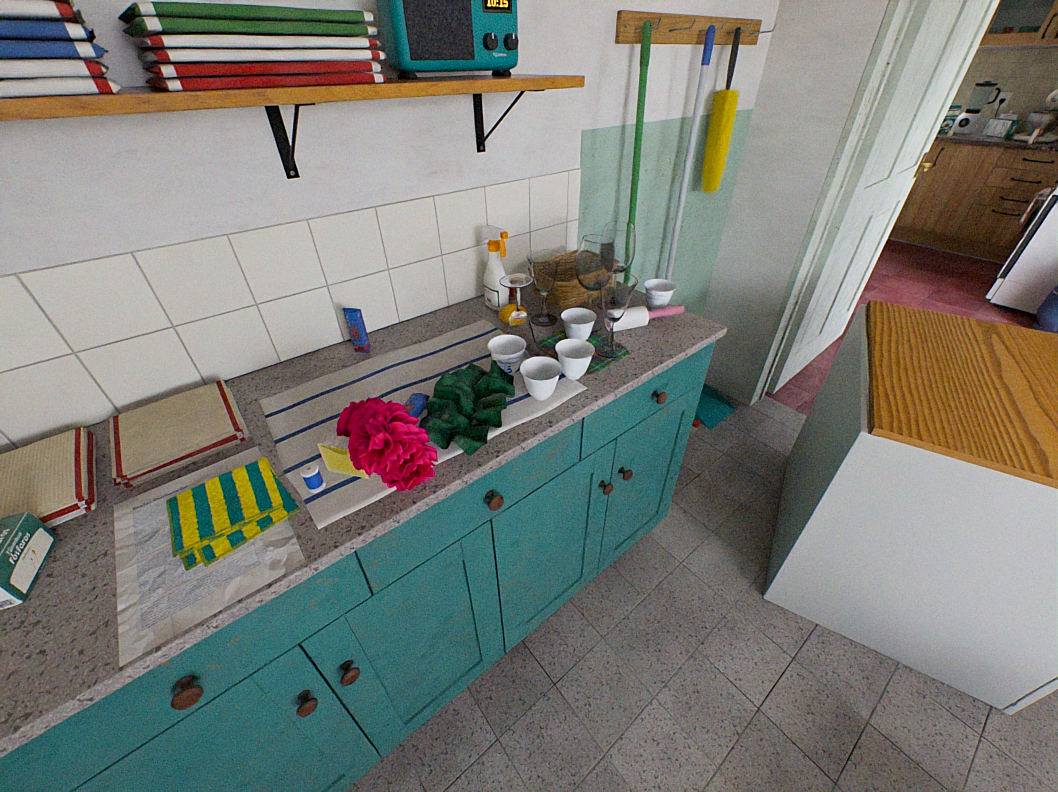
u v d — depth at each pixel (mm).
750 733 1178
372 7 836
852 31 1435
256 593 582
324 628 714
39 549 613
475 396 890
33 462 731
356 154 933
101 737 546
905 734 1173
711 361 2356
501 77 854
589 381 956
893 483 1041
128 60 677
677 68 1395
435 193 1082
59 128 665
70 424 832
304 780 901
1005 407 1048
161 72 538
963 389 1106
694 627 1398
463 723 1202
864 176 1732
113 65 670
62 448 756
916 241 4171
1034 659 1085
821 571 1285
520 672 1301
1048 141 3387
